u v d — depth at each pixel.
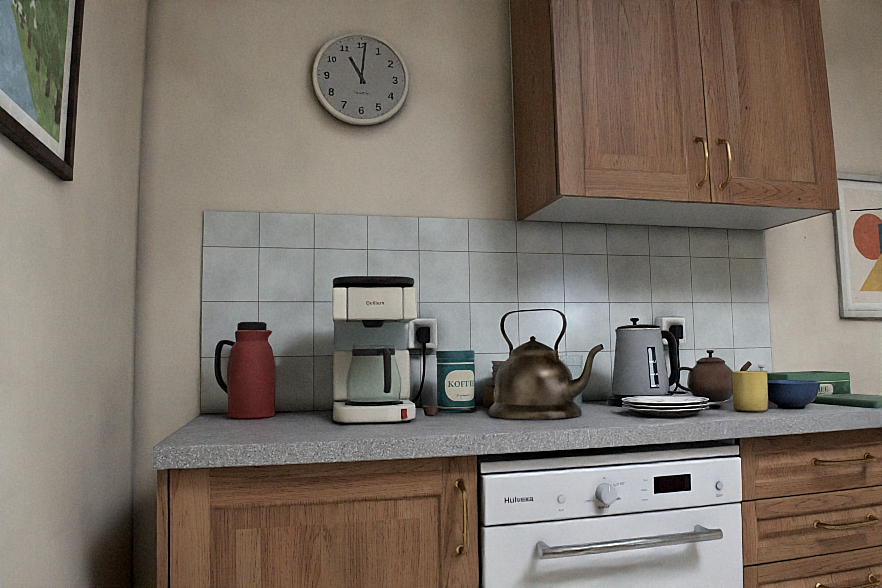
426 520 1.230
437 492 1.236
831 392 1.744
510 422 1.411
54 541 1.068
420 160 1.896
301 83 1.835
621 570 1.294
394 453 1.184
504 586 1.236
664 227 2.055
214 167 1.759
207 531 1.134
